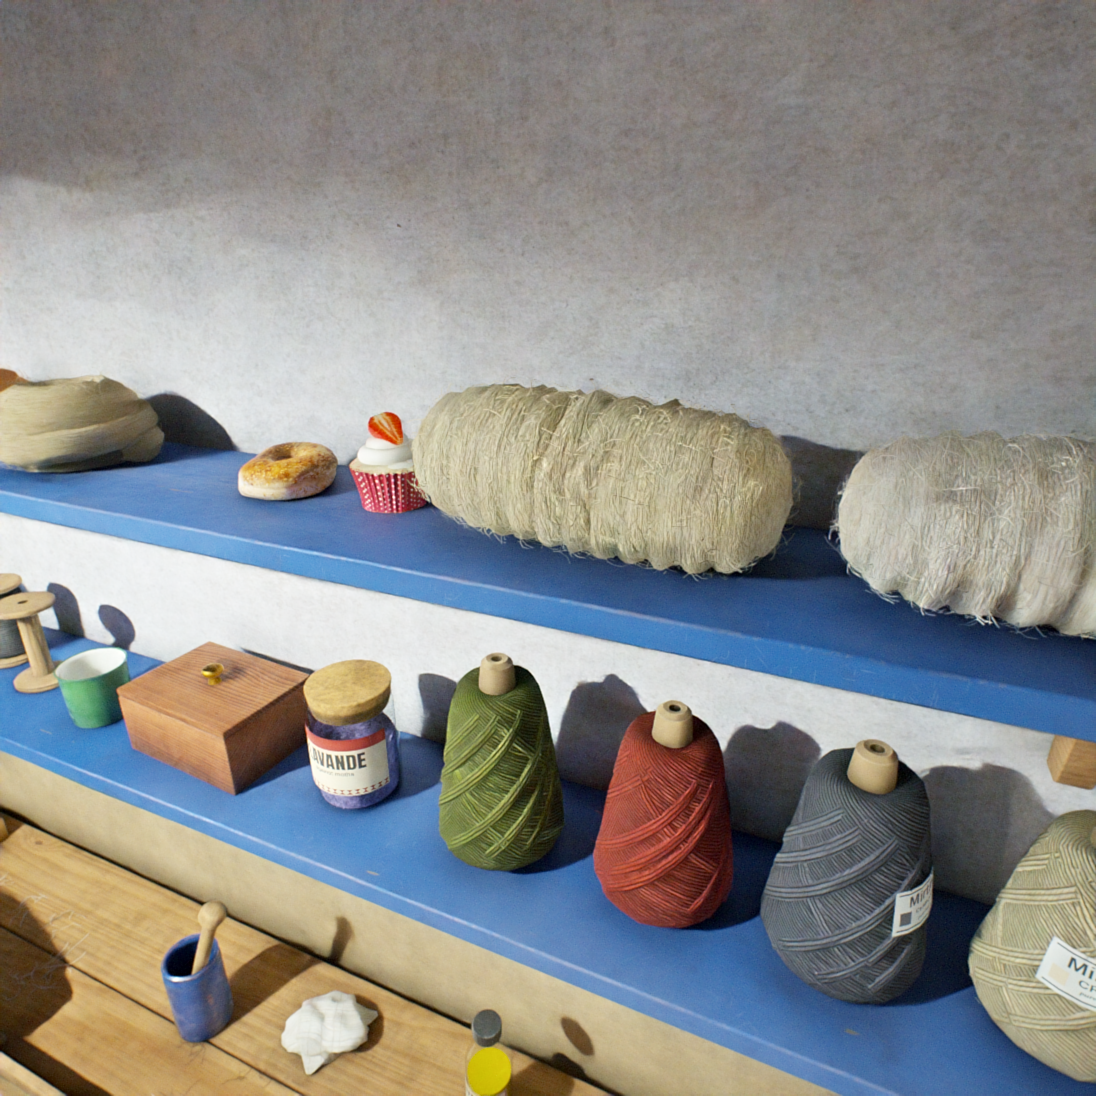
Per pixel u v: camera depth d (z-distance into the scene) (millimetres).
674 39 489
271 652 891
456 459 487
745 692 641
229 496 633
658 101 506
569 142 540
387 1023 971
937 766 592
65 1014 983
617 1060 891
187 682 786
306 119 621
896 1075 481
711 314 540
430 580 478
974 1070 484
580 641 695
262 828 690
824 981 509
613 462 442
